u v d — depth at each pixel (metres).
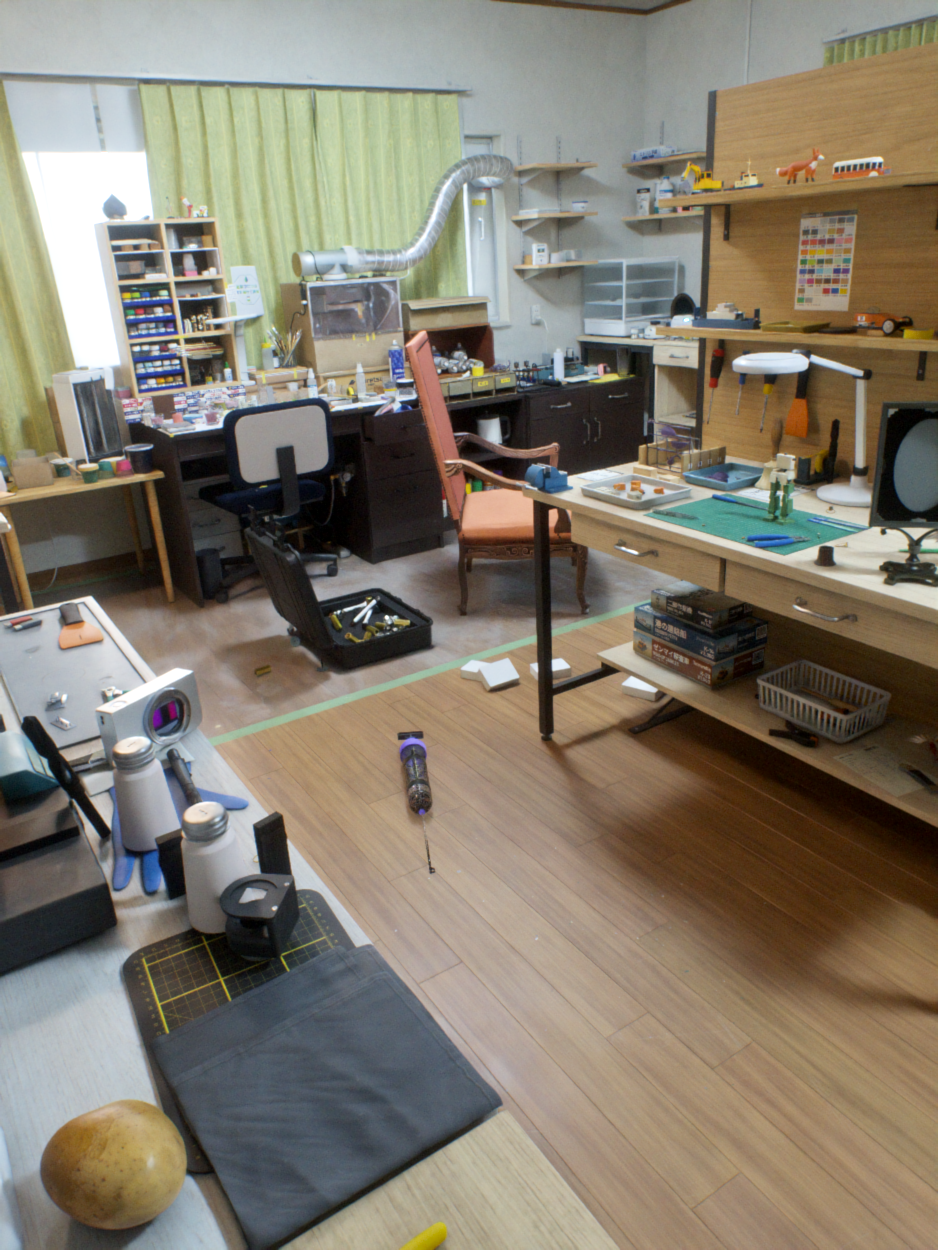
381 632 3.182
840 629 1.611
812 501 2.026
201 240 3.817
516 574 3.856
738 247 2.294
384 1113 0.618
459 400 4.403
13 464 3.522
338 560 4.168
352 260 4.076
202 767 1.064
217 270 3.773
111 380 3.658
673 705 2.703
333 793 2.364
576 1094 1.489
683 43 4.757
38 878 0.796
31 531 4.007
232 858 0.780
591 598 3.549
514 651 3.126
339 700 2.854
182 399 3.798
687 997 1.666
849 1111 1.433
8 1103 0.647
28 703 1.246
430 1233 0.533
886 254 1.977
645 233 5.304
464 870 2.041
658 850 2.069
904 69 1.850
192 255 3.815
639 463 2.392
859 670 2.306
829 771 1.986
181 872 0.837
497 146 4.701
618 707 2.711
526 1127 1.439
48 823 0.855
